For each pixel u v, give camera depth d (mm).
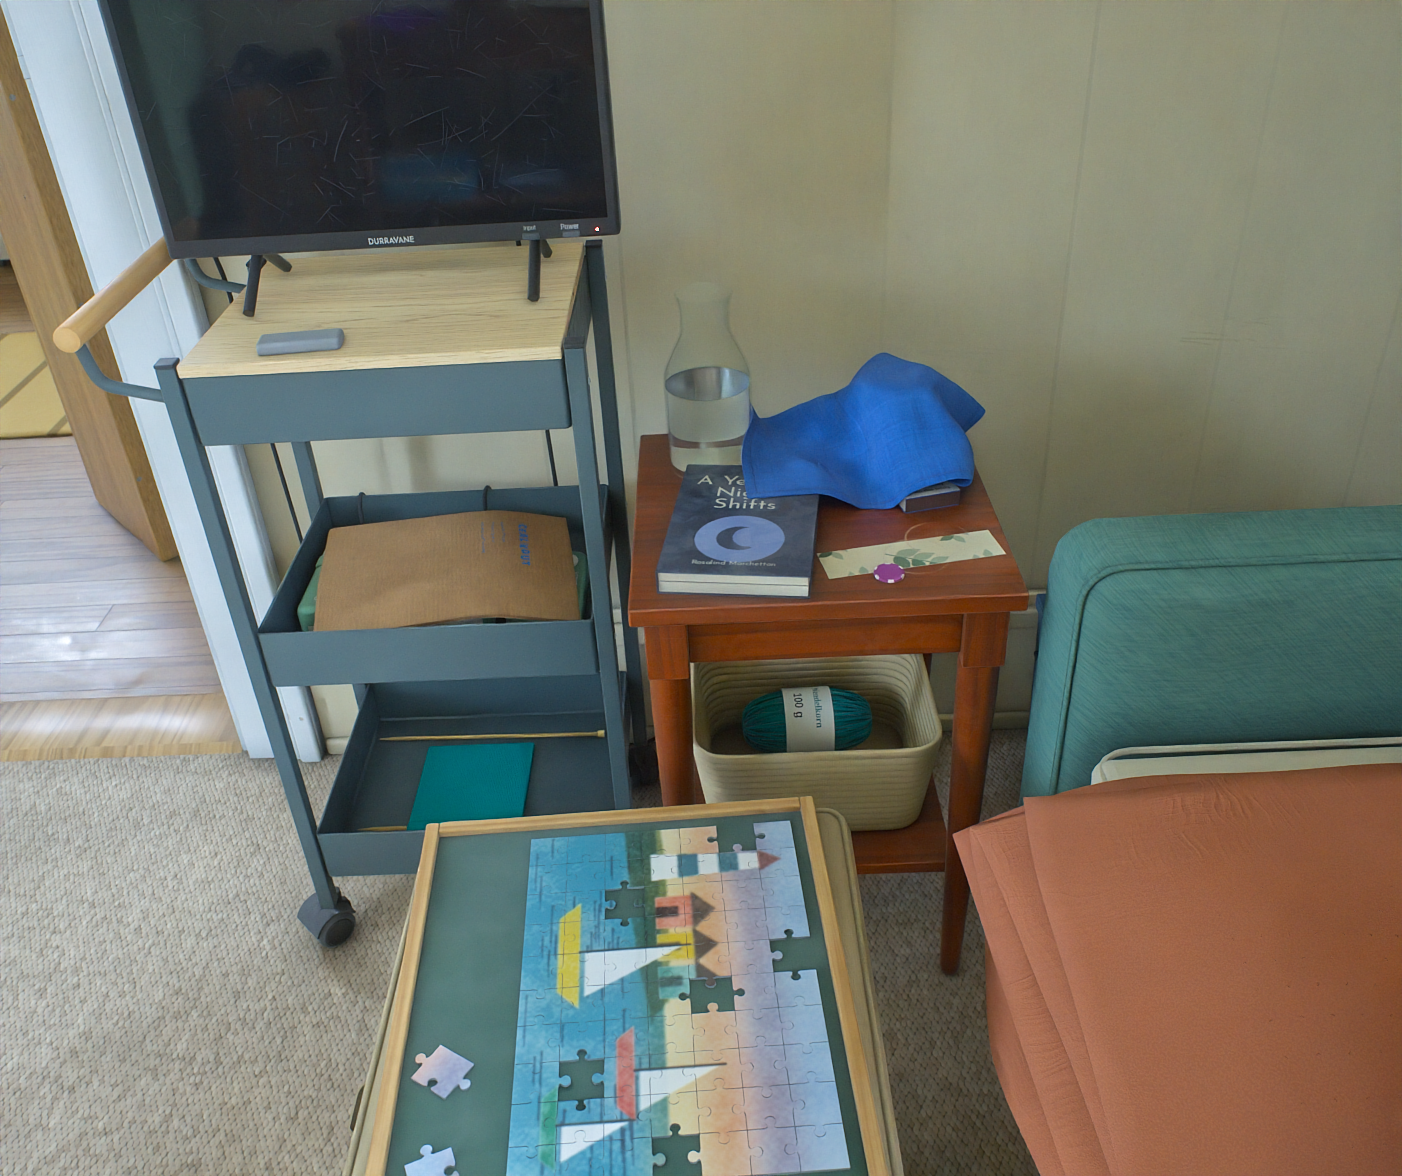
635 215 1388
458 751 1602
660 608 1115
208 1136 1299
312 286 1249
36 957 1518
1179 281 1423
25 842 1691
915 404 1253
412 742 1634
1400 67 1295
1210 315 1445
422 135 1131
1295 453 1543
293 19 1078
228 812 1717
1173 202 1374
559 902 1003
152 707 1915
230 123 1127
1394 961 841
